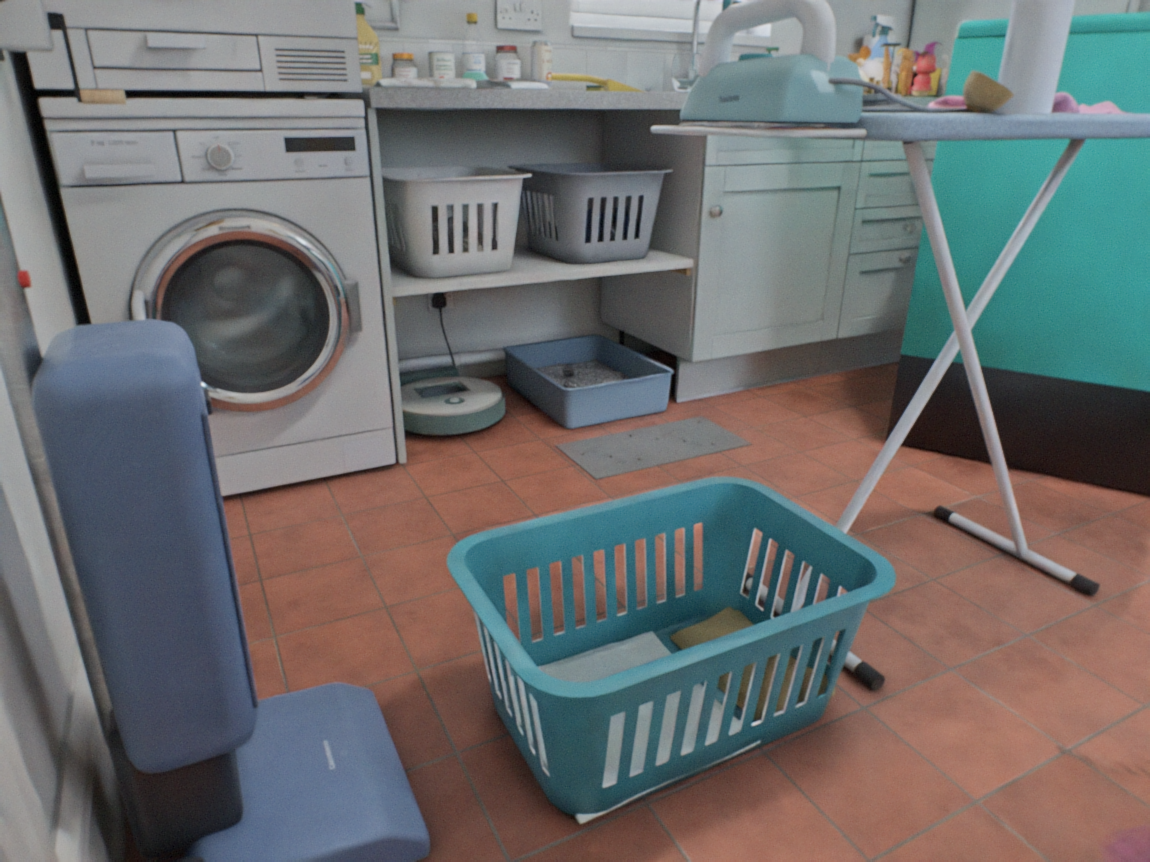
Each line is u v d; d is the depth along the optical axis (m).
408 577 1.533
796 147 2.268
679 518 1.324
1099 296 1.780
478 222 2.299
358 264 1.776
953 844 0.972
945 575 1.543
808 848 0.967
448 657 1.307
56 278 1.441
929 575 1.542
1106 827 0.994
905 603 1.454
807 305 2.506
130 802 0.826
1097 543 1.658
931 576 1.539
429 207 1.895
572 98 1.858
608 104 1.905
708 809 1.021
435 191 1.883
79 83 1.423
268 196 1.642
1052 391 1.895
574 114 2.520
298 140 1.626
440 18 2.235
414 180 1.835
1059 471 1.945
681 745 1.016
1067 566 1.573
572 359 2.716
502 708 1.133
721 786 1.056
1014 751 1.114
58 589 0.985
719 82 0.936
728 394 2.539
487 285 1.992
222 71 1.520
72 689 0.943
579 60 2.459
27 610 0.826
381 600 1.460
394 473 1.976
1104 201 1.717
